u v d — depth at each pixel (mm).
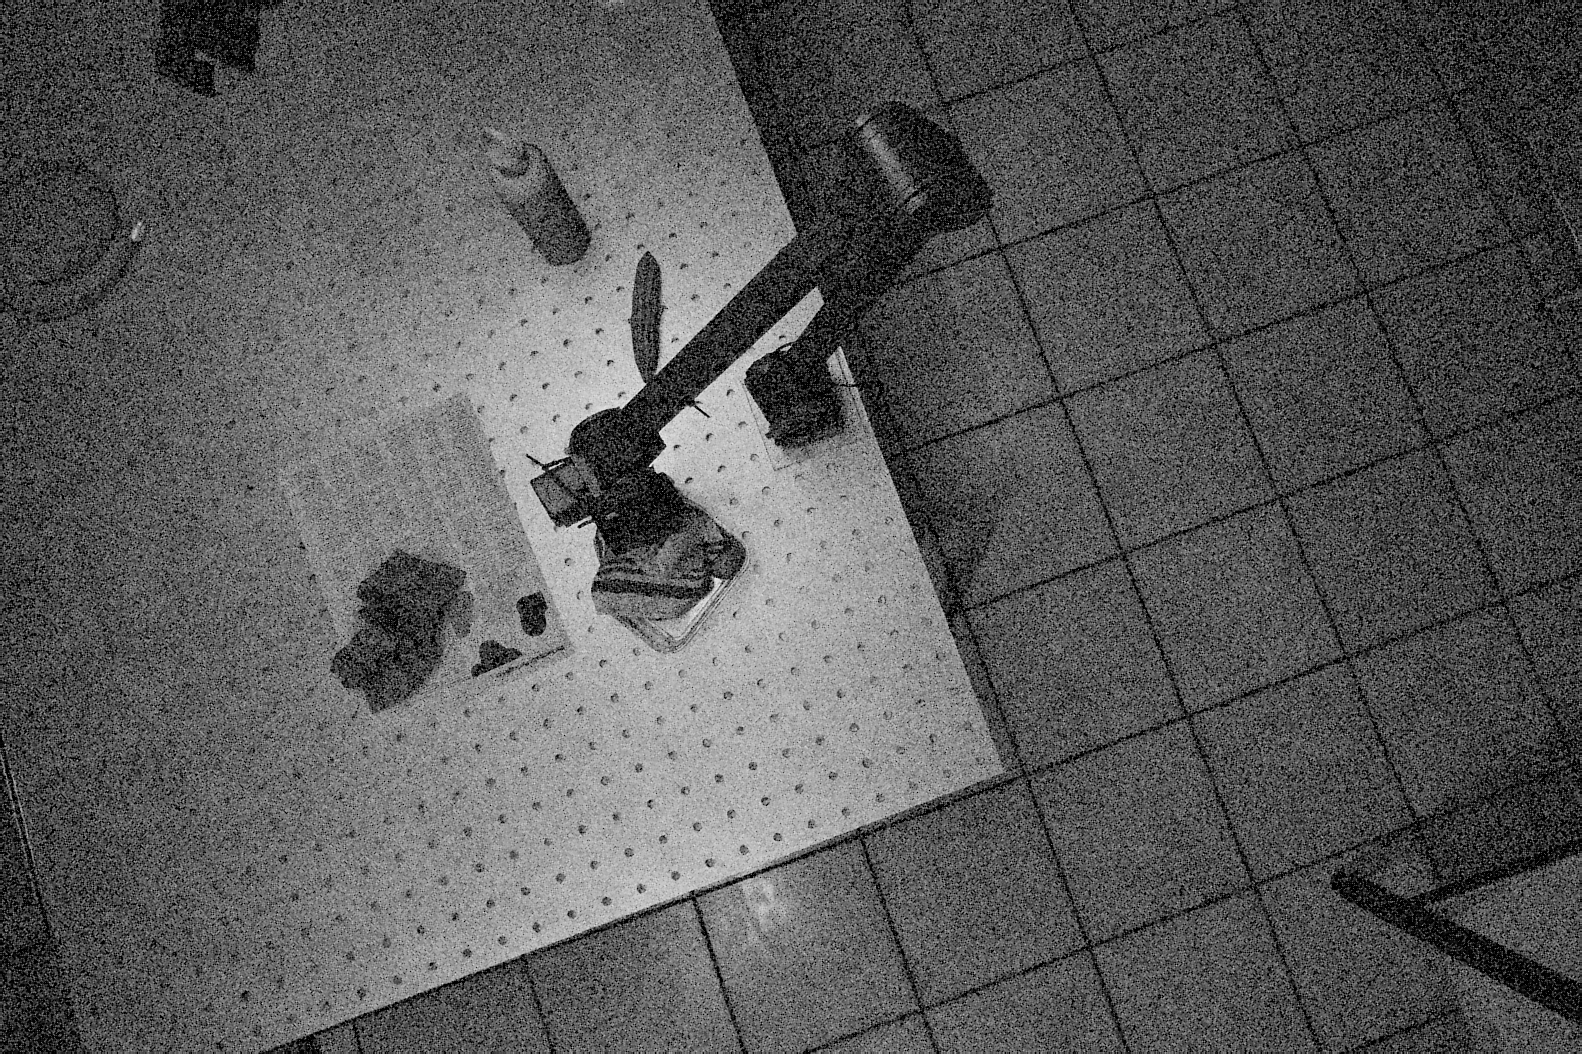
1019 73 1948
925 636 1099
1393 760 1776
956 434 1856
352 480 1122
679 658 1096
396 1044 1715
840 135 1931
